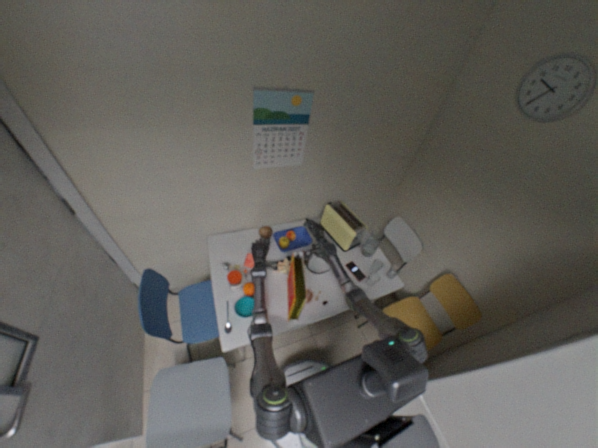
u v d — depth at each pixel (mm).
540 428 579
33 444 537
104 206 1009
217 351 1556
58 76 618
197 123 928
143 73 716
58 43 566
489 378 730
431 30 996
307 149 1276
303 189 1507
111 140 824
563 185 898
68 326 798
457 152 1370
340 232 1509
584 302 711
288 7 741
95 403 838
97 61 637
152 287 1114
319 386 552
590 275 843
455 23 1008
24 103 623
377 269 1513
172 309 1690
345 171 1536
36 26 521
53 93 641
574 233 883
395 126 1400
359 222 1532
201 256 1593
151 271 1145
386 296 2196
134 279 1460
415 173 1726
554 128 893
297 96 1017
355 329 1896
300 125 1140
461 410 851
